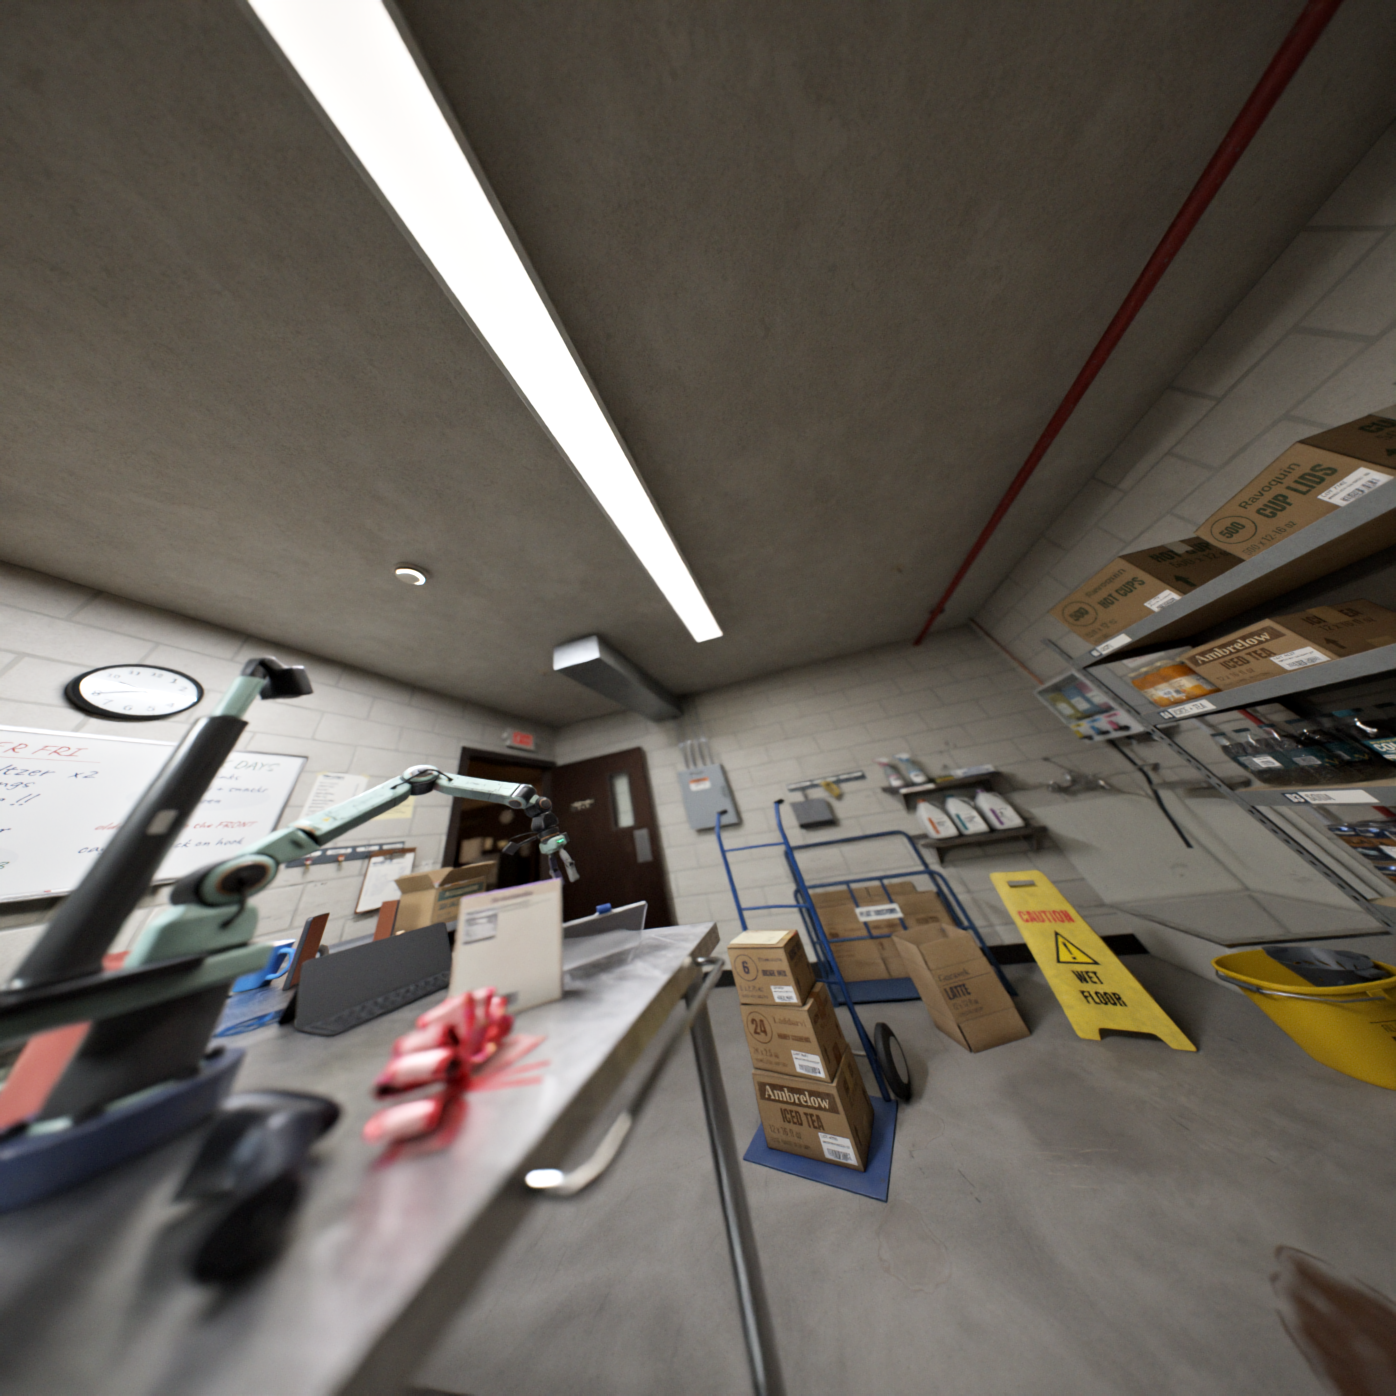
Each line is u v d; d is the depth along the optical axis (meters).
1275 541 0.918
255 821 1.401
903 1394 0.578
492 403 0.965
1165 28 0.618
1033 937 1.451
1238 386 1.096
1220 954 1.329
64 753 1.092
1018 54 0.618
